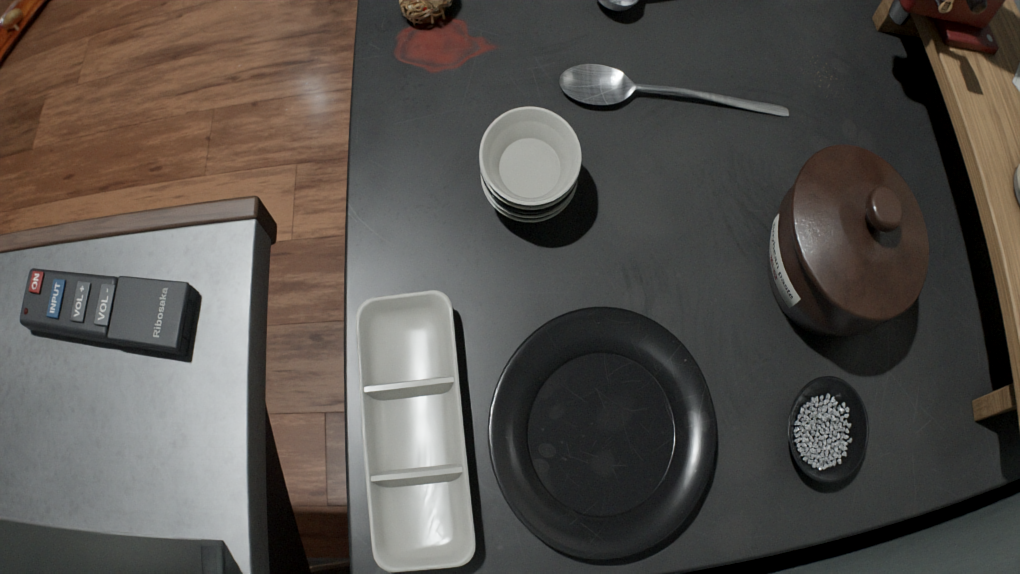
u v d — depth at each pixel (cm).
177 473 39.9
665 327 50.2
